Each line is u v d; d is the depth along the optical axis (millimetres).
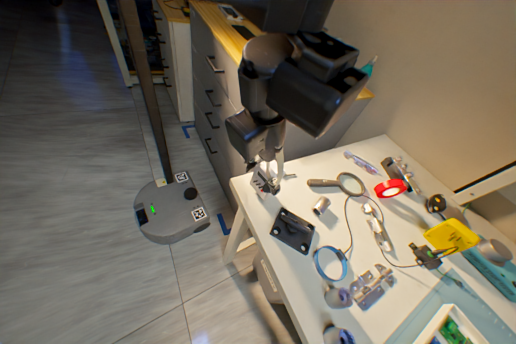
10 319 770
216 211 1217
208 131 1260
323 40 148
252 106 173
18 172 1097
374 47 774
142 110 1610
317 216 479
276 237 415
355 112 820
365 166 627
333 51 137
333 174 585
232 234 727
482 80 563
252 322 925
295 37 139
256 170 423
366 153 692
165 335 833
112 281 899
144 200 997
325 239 446
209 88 1031
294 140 759
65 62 1749
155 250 1011
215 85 940
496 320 425
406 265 455
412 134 731
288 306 360
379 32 748
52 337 765
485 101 568
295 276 381
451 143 647
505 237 590
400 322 378
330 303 355
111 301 859
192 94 1448
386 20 721
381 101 795
